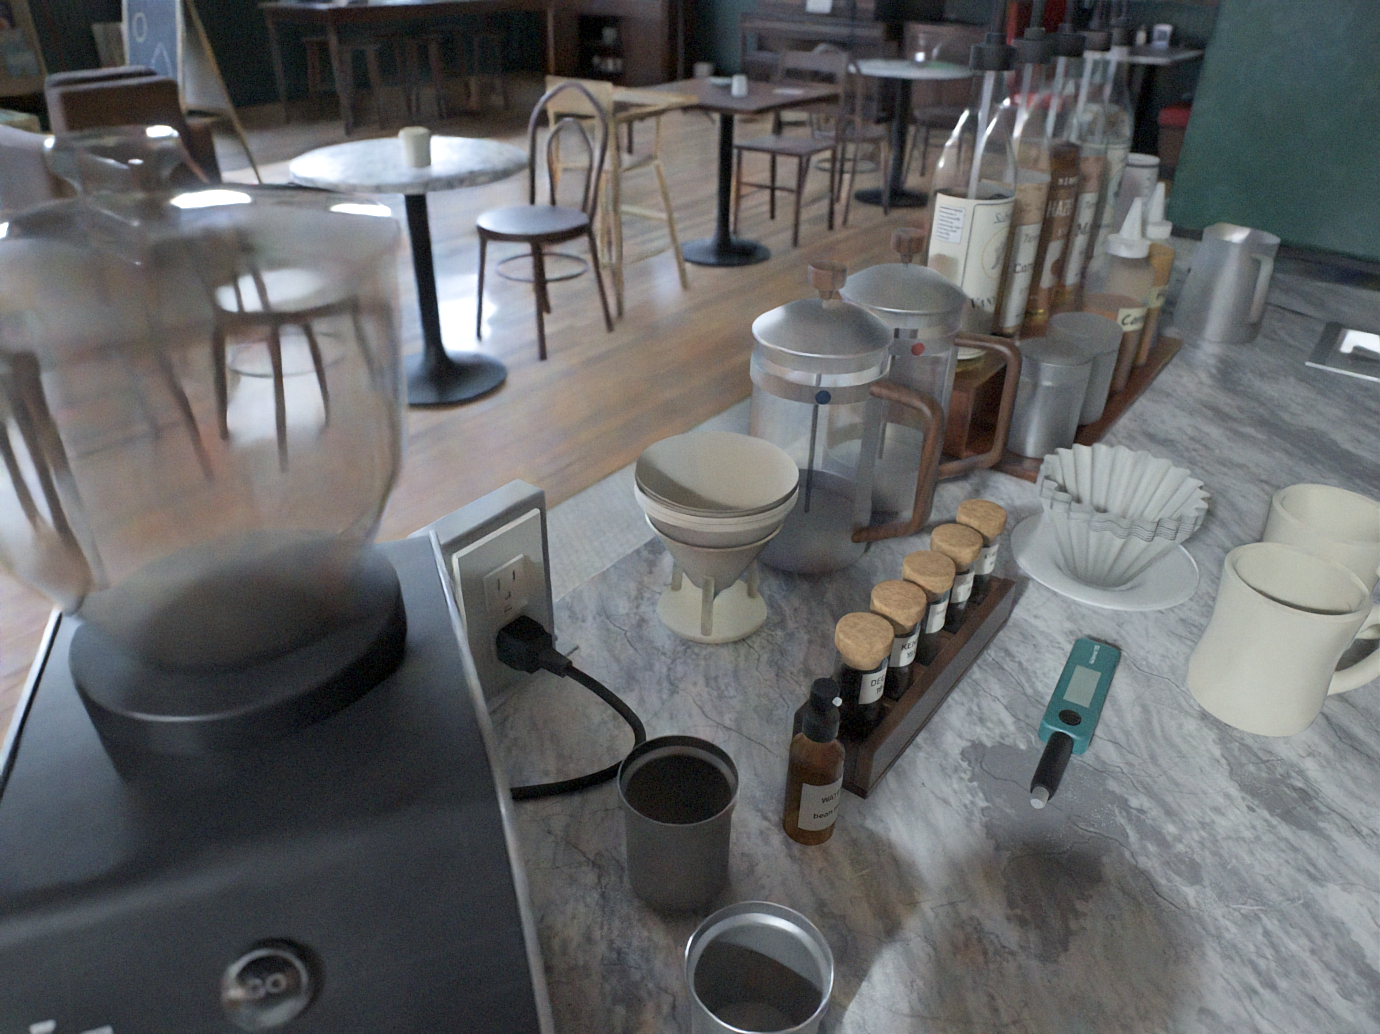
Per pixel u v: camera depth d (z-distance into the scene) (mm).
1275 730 601
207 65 5275
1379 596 743
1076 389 872
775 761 587
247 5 8318
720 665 663
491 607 585
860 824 546
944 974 466
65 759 264
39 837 239
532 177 3611
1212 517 843
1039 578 724
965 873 517
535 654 588
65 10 7232
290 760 264
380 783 257
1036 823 547
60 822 243
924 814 552
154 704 262
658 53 9282
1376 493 885
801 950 416
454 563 550
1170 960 472
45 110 7163
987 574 668
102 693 266
